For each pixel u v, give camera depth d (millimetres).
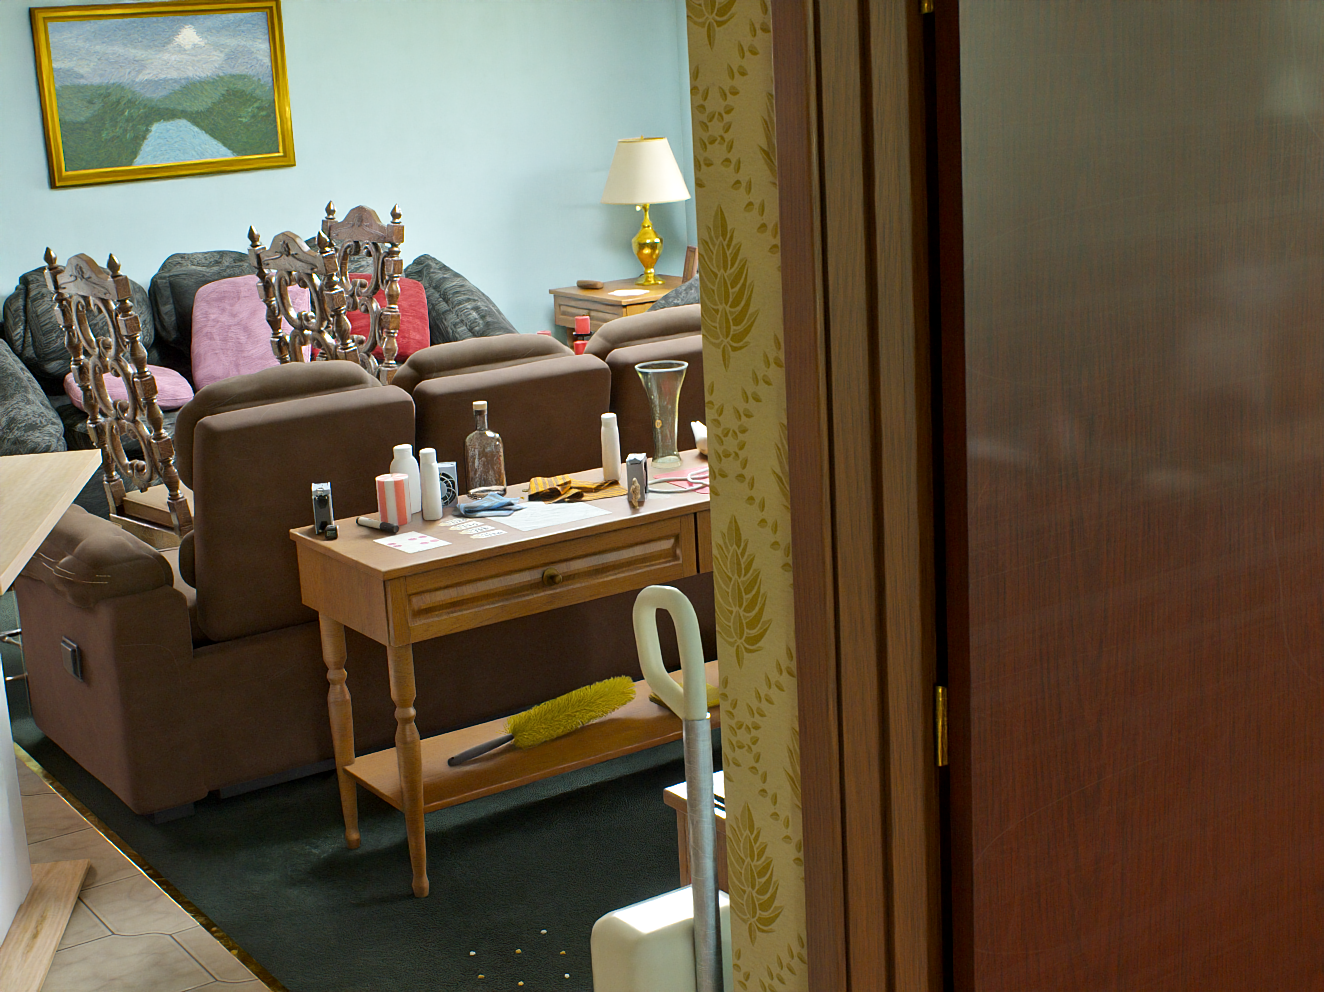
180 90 8180
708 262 2058
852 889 2051
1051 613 2085
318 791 4735
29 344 7639
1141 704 2193
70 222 8027
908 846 2071
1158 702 2209
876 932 2081
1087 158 2001
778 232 1949
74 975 3852
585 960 3804
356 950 3897
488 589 4026
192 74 8198
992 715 2060
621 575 4209
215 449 4400
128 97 8062
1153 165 2058
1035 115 1950
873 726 2028
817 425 1930
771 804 2141
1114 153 2022
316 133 8568
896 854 2063
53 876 4284
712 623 5357
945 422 1993
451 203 8998
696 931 2434
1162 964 2293
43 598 4831
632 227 9576
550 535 4072
